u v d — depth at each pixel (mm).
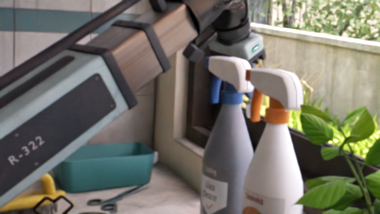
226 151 879
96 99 860
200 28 1005
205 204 906
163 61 951
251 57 1121
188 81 1545
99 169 1350
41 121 802
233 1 1050
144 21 963
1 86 798
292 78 764
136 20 974
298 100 762
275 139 772
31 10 1476
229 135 883
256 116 816
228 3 1041
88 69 846
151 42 930
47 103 806
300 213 783
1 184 773
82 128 848
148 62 932
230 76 883
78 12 1529
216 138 893
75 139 842
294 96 757
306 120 482
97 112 863
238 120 892
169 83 1570
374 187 393
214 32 1104
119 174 1375
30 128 792
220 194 883
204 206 908
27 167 796
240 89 869
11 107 793
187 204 1075
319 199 461
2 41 1453
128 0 930
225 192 879
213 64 911
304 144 1185
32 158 799
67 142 834
